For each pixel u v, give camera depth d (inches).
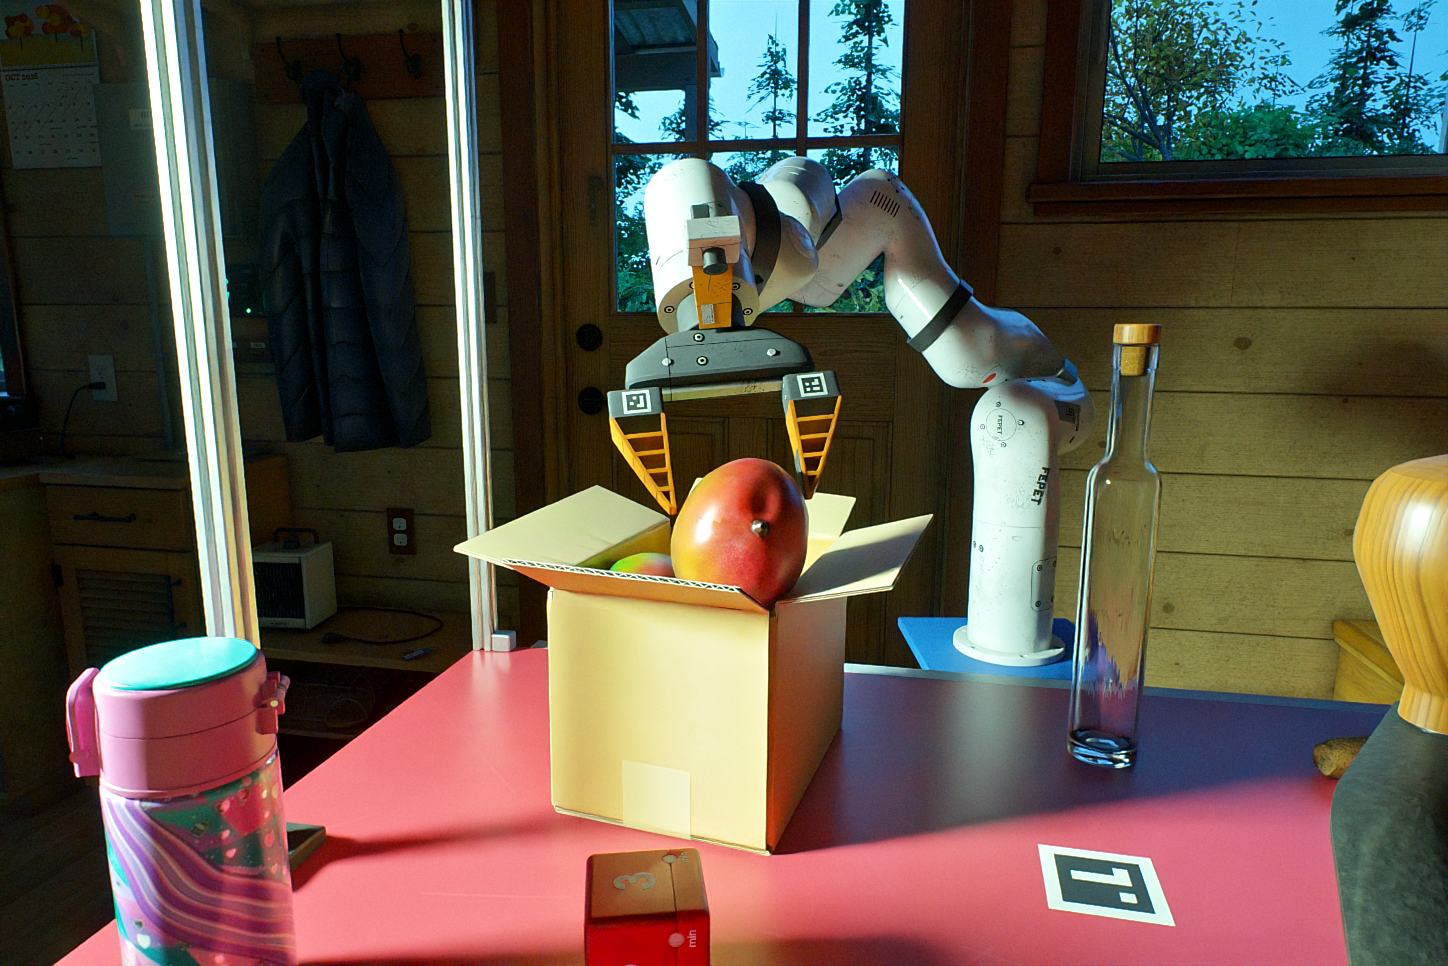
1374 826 4.74
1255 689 75.42
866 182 40.75
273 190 76.89
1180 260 70.78
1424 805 4.87
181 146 19.11
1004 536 39.87
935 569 83.08
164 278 88.68
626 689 23.48
